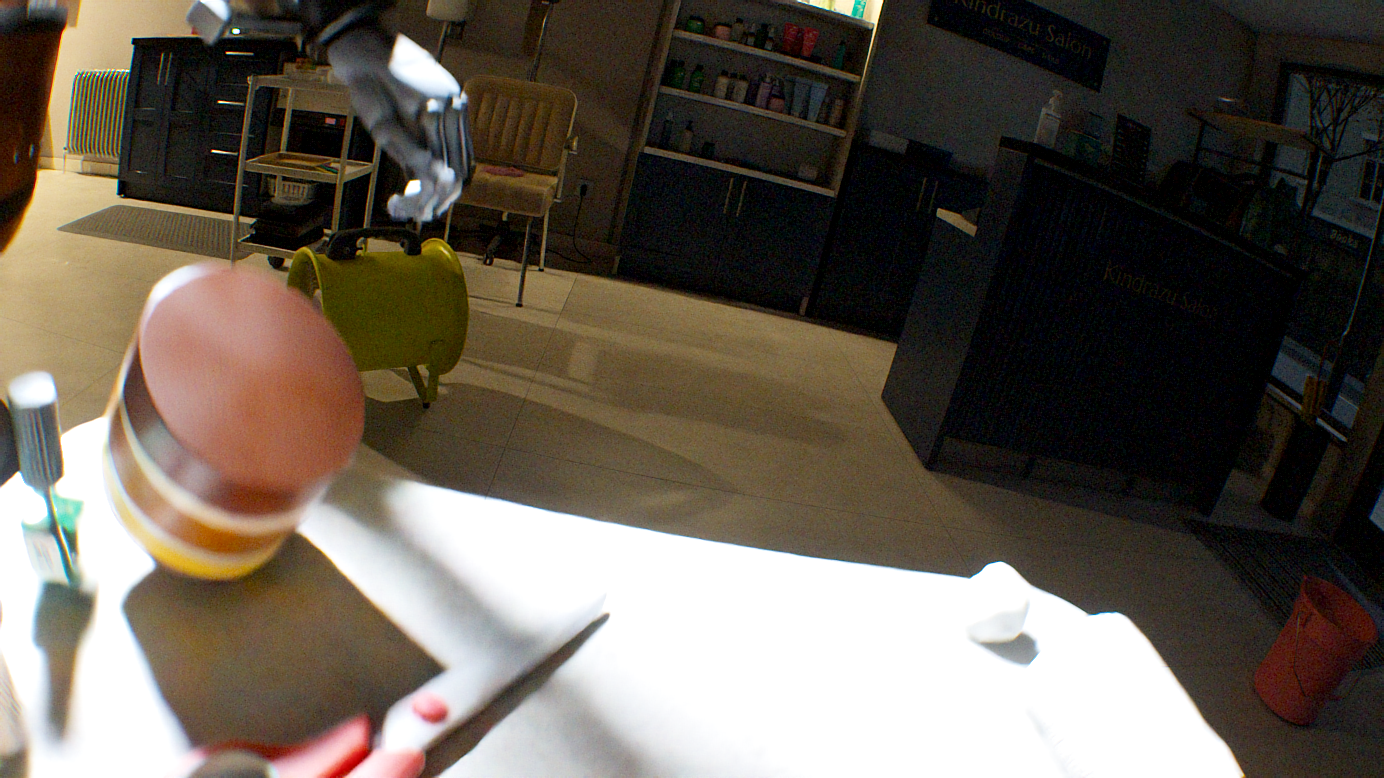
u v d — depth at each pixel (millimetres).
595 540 326
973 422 2398
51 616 176
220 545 206
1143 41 3565
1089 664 241
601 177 3819
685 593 306
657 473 1997
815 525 1929
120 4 3183
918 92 3699
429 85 376
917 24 3563
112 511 202
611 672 252
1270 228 2996
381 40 374
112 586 203
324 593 246
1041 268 2212
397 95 369
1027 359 2322
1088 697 230
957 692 276
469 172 419
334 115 3182
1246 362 2363
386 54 371
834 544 1860
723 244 3639
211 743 167
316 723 191
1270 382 3437
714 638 283
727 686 259
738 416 2466
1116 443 2454
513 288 3159
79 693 156
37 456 169
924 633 311
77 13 3144
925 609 329
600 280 3563
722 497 1959
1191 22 3502
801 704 257
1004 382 2357
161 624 200
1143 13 3499
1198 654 1633
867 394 2953
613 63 3607
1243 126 3255
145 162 3139
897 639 304
